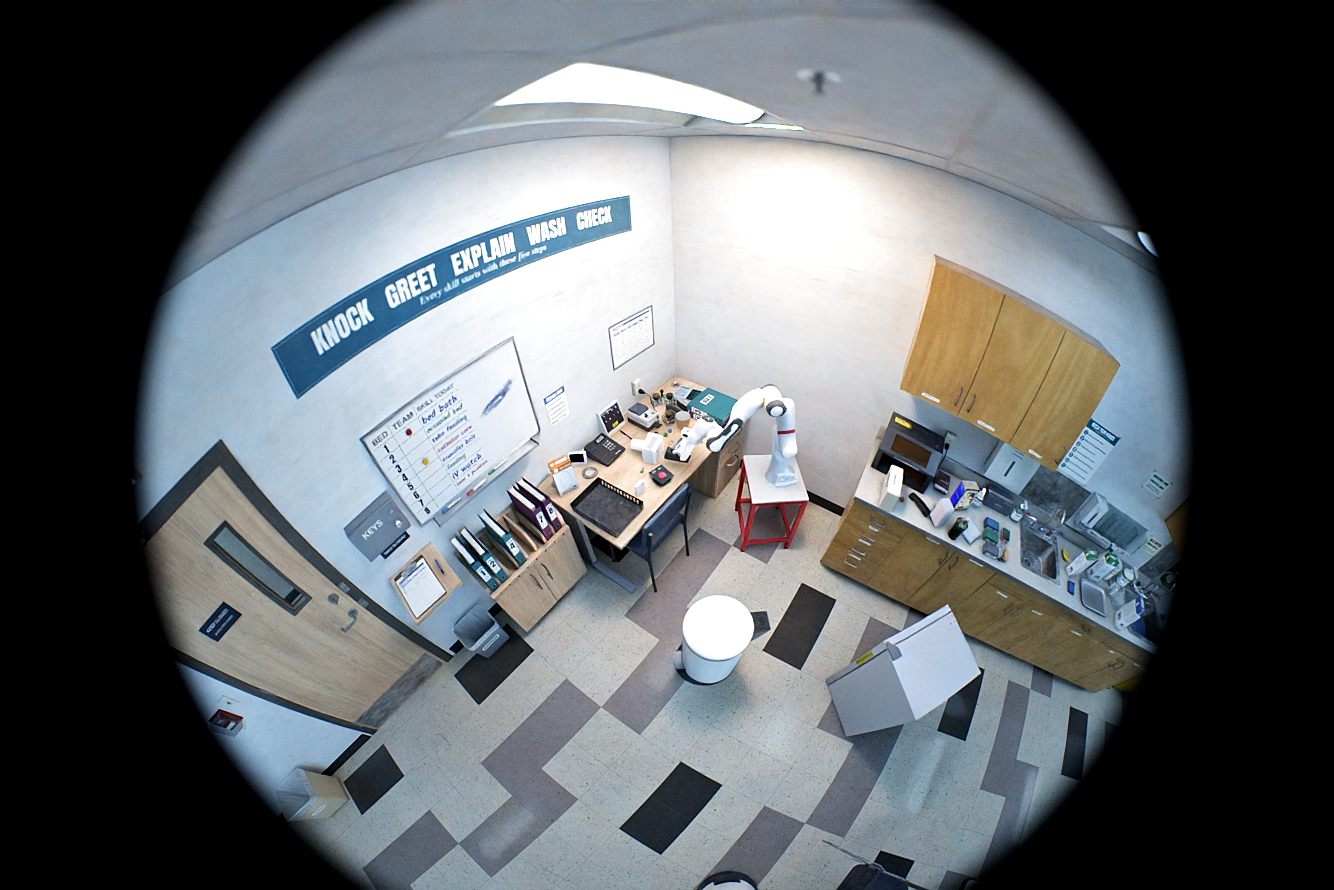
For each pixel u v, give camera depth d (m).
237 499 0.707
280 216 0.506
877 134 0.755
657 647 2.230
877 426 2.234
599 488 2.257
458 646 2.130
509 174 1.209
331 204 0.678
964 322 1.236
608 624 2.355
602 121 0.967
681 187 2.007
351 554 1.281
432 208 1.029
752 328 2.424
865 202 1.428
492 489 1.984
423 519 1.613
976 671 1.113
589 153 1.456
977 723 1.415
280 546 0.917
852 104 0.490
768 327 2.341
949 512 1.603
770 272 2.076
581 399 2.324
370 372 1.137
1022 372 1.126
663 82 0.641
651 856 1.176
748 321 2.408
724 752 1.683
